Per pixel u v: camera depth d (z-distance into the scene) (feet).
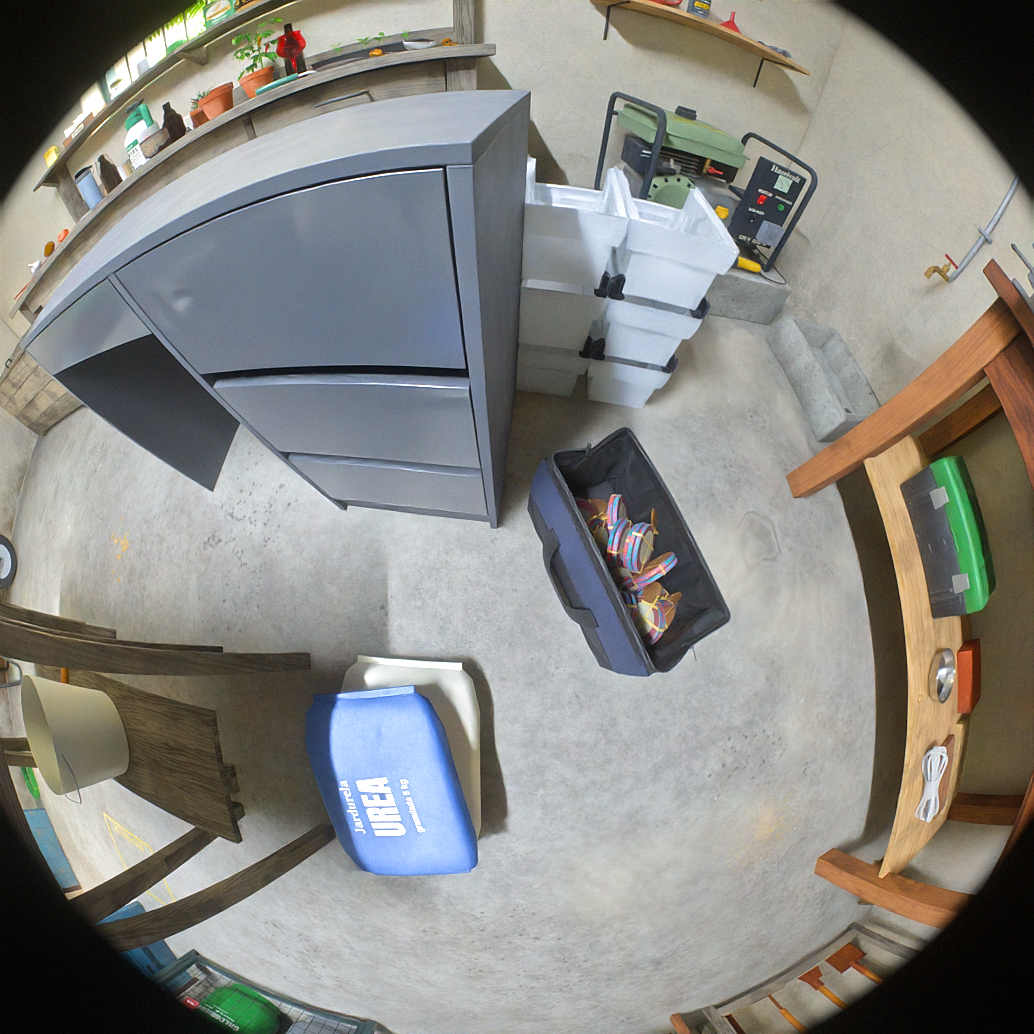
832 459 2.385
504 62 1.912
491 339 1.116
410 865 1.355
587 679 2.400
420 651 2.431
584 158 3.345
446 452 1.627
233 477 2.846
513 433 3.062
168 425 2.078
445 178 0.500
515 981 1.242
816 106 1.478
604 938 1.499
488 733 2.245
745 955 1.109
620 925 1.561
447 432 1.453
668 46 1.437
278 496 2.796
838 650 2.435
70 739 0.604
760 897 1.512
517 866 1.843
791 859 1.659
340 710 1.674
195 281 0.641
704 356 3.526
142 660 0.983
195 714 1.319
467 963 1.348
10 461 2.141
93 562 2.394
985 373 0.790
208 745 1.264
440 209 0.562
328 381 1.171
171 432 2.128
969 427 1.509
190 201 0.466
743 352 3.615
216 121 0.888
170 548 2.561
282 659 2.047
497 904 1.683
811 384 3.142
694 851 1.844
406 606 2.539
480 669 2.406
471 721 1.988
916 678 1.430
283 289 0.741
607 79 2.115
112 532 2.552
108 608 2.245
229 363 1.027
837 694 2.282
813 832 1.750
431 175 0.484
